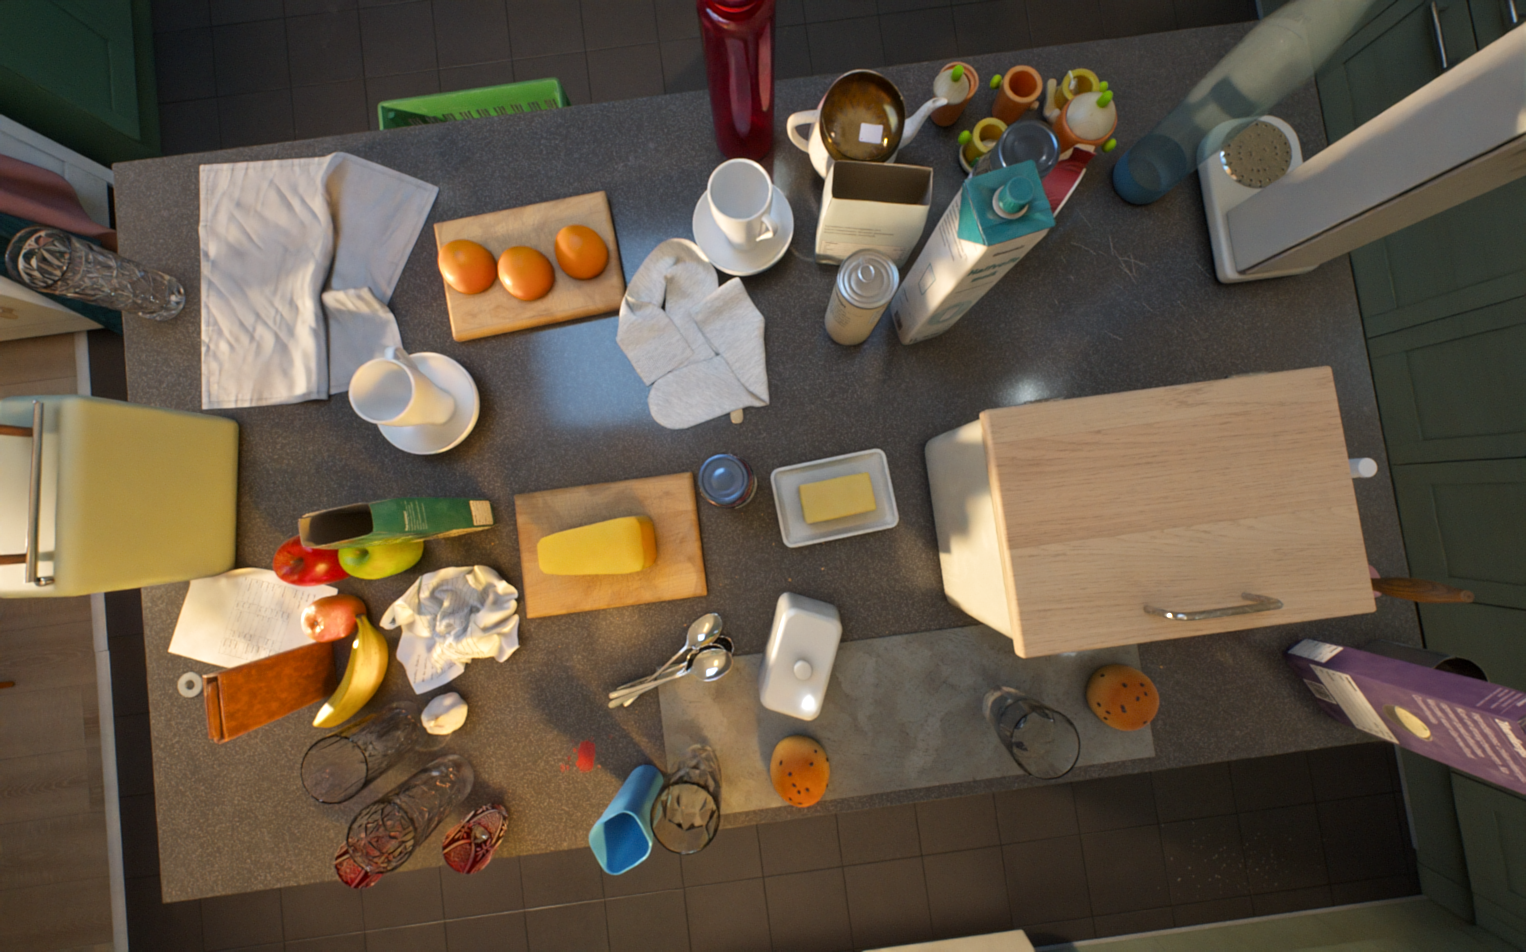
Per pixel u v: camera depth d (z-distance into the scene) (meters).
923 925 1.411
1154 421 0.389
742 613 0.553
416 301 0.570
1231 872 1.417
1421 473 1.261
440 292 0.570
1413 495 1.282
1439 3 1.125
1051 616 0.382
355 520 0.447
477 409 0.539
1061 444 0.388
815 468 0.553
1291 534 0.385
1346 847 1.421
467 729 0.547
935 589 0.554
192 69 1.532
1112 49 0.584
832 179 0.490
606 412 0.564
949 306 0.461
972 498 0.439
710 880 1.416
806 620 0.489
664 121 0.580
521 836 0.541
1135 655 0.548
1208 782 1.429
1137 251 0.573
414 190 0.575
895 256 0.541
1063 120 0.511
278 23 1.539
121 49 1.430
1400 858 1.419
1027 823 1.424
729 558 0.556
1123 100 0.581
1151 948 1.363
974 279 0.405
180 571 0.499
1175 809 1.426
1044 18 1.540
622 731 0.547
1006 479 0.387
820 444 0.562
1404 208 0.427
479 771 0.545
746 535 0.557
